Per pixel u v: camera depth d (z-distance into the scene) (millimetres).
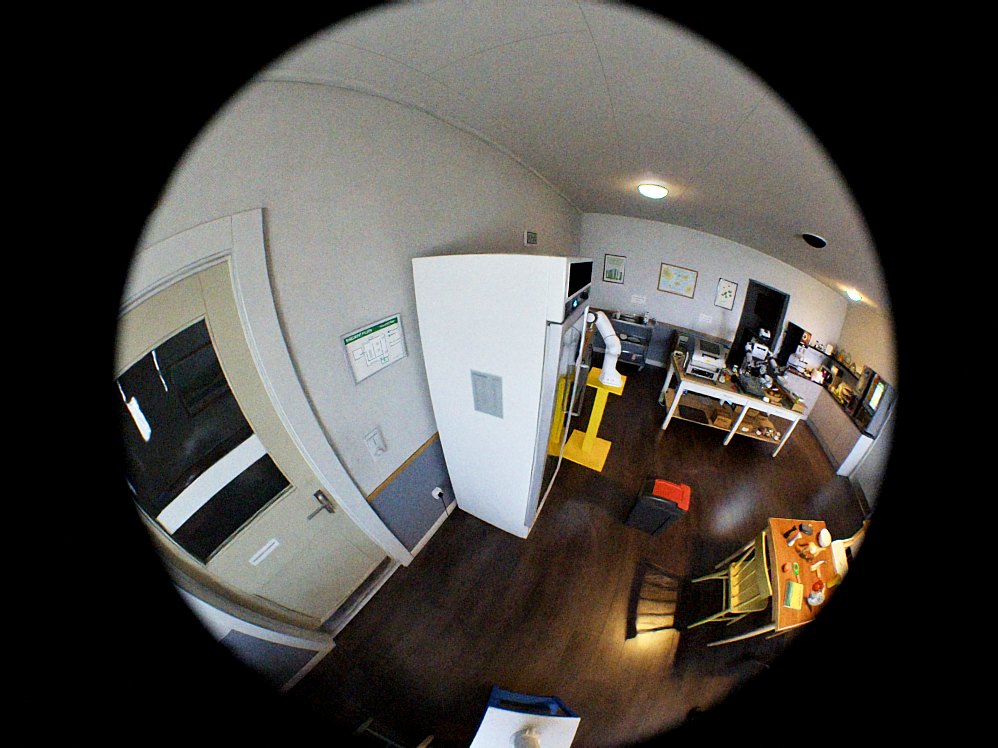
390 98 446
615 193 2030
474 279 803
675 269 3255
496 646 861
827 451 1397
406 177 741
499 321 837
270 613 374
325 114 311
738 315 2937
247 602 288
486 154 1098
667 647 635
